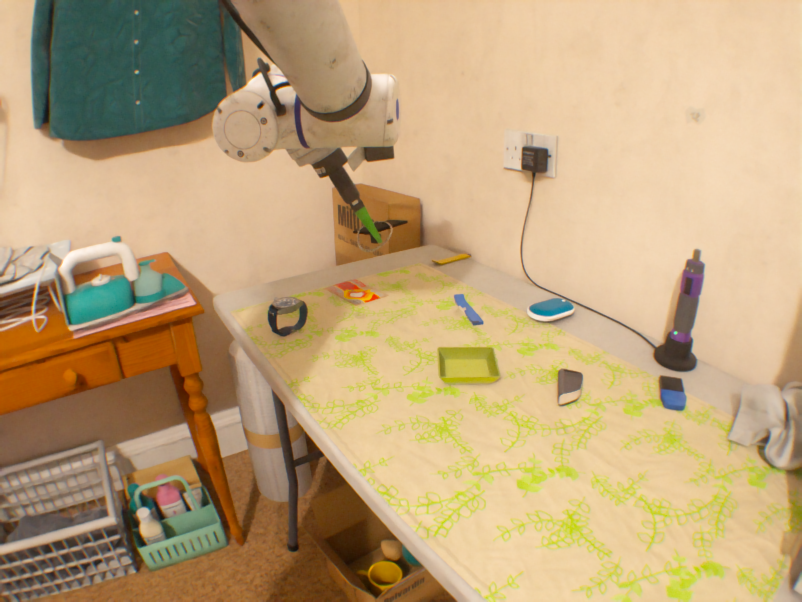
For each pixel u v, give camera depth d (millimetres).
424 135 1279
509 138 1023
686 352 707
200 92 1147
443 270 1127
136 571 1104
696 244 728
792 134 525
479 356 756
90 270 1194
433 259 1196
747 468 486
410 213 1310
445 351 759
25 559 981
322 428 616
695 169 693
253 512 1384
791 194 554
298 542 1286
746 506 430
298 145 646
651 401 639
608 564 400
